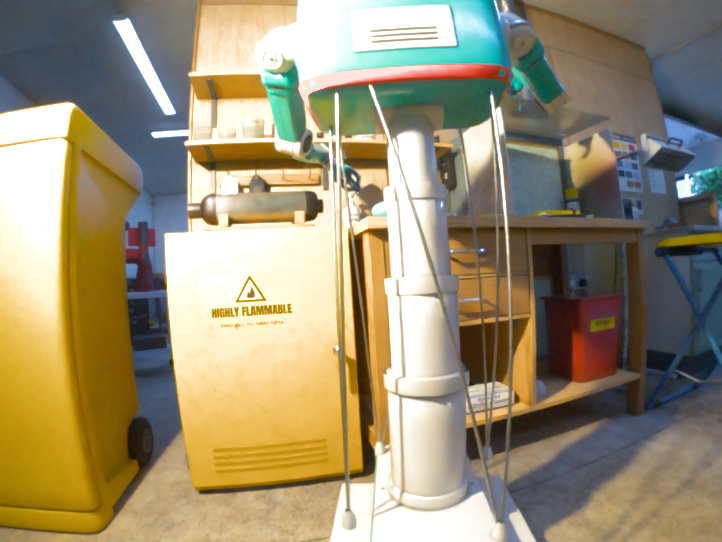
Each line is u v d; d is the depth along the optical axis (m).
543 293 1.838
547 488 0.963
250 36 1.569
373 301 1.060
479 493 0.670
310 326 1.134
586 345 1.328
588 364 1.333
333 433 1.142
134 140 3.801
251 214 1.178
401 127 0.680
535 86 0.855
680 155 1.525
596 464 1.036
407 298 0.663
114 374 1.154
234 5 1.551
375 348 1.060
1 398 0.749
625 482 0.892
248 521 0.929
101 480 0.869
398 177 0.690
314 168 1.626
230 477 1.064
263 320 1.103
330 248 1.153
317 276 1.142
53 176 0.808
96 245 1.063
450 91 0.622
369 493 0.875
